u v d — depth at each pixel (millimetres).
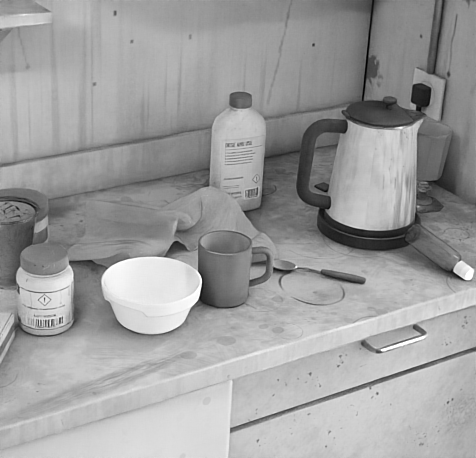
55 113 1950
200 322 1632
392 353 1852
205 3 2024
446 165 2140
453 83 2079
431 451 2023
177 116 2091
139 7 1955
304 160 1857
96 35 1932
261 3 2090
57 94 1937
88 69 1950
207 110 2122
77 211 1955
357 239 1866
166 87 2052
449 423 2018
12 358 1522
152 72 2023
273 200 2037
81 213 1949
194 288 1623
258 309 1675
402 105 2217
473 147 2066
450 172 2134
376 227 1865
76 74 1942
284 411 1780
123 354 1544
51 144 1971
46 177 1971
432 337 1892
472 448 2089
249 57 2125
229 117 1903
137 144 2046
